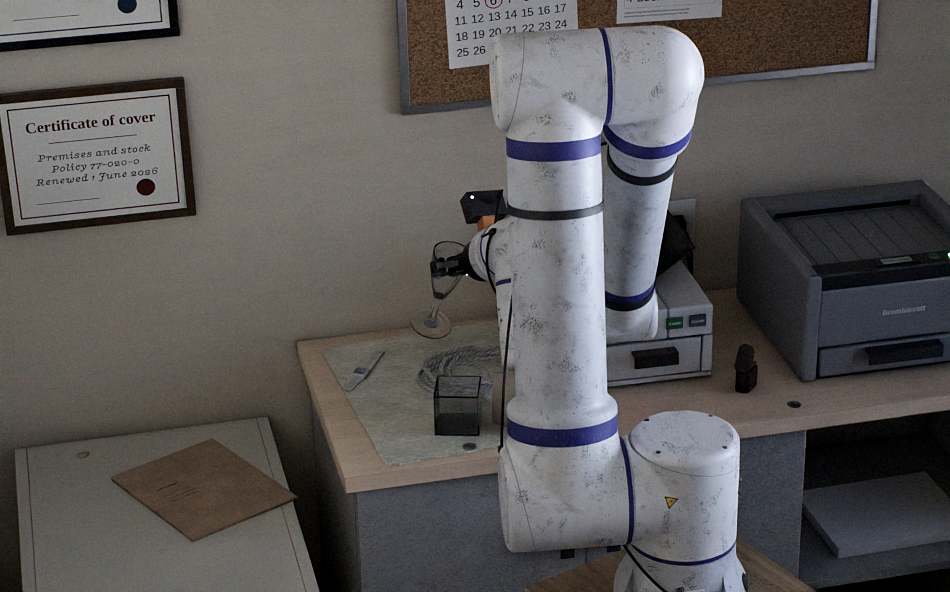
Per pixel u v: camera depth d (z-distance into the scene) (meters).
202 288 3.659
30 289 3.580
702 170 3.801
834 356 3.542
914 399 3.497
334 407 3.507
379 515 3.364
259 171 3.588
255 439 3.711
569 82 2.663
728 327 3.765
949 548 3.764
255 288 3.684
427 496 3.370
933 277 3.519
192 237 3.611
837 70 3.761
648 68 2.672
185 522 3.444
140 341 3.674
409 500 3.365
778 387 3.546
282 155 3.585
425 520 3.390
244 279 3.671
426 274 3.756
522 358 2.793
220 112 3.523
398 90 3.585
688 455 2.806
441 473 3.328
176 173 3.539
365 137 3.609
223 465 3.618
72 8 3.369
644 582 2.906
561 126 2.679
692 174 3.800
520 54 2.663
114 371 3.688
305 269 3.692
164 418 3.753
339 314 3.748
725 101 3.751
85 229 3.556
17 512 3.764
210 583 3.279
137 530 3.431
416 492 3.362
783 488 3.540
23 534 3.426
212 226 3.612
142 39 3.434
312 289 3.713
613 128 2.777
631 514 2.820
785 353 3.616
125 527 3.440
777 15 3.687
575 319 2.753
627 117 2.708
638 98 2.683
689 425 2.884
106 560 3.347
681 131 2.765
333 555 3.755
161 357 3.698
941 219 3.707
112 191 3.525
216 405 3.768
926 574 4.273
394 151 3.634
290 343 3.749
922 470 4.025
